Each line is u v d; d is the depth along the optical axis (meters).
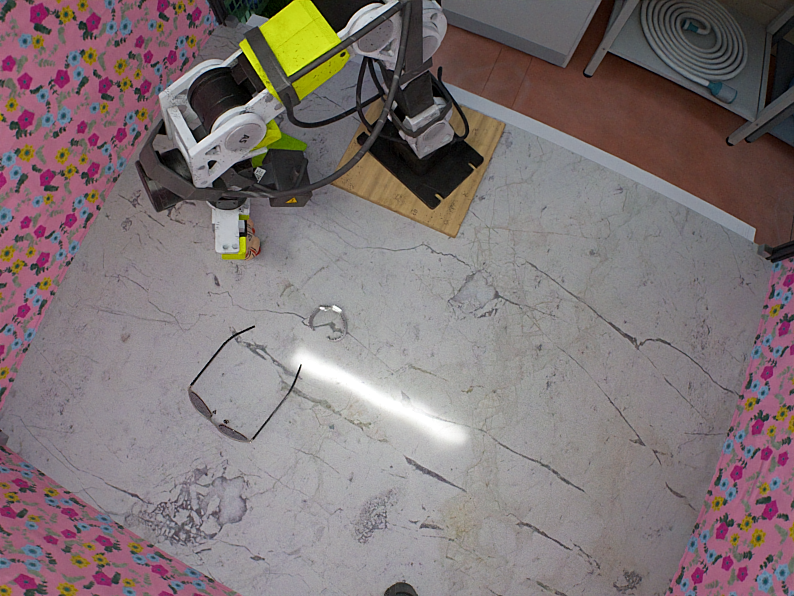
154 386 0.717
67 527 0.589
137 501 0.683
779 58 1.539
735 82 1.442
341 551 0.671
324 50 0.379
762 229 1.524
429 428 0.705
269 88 0.389
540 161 0.787
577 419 0.706
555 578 0.660
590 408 0.709
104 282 0.749
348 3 0.379
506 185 0.778
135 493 0.685
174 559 0.661
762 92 1.434
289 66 0.385
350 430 0.705
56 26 0.525
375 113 0.789
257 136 0.421
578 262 0.753
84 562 0.537
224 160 0.427
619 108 1.610
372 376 0.720
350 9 0.378
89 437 0.701
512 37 1.570
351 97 0.811
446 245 0.759
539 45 1.550
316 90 0.814
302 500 0.685
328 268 0.752
